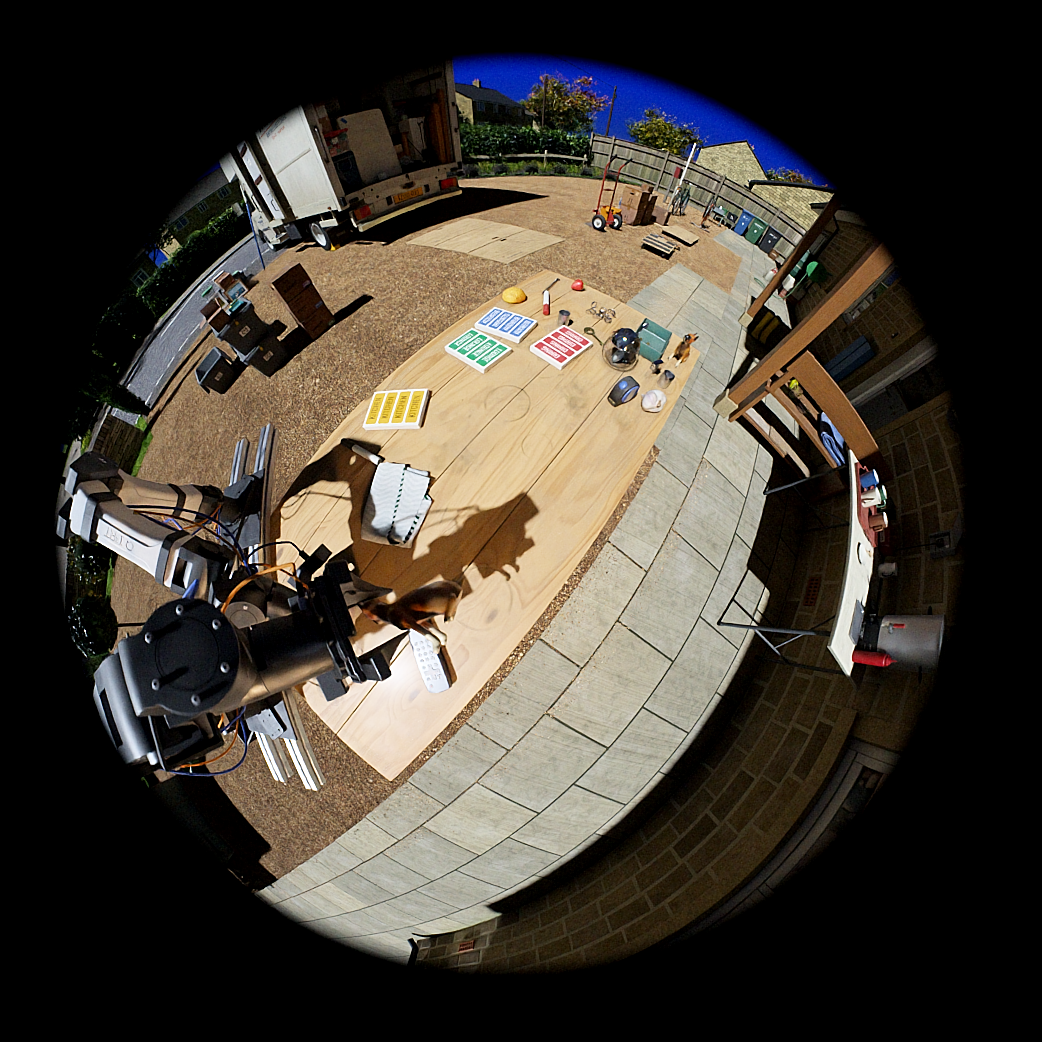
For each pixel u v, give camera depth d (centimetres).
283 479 128.9
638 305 171.8
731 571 118.6
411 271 183.7
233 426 140.7
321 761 88.0
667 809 77.8
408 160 128.5
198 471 131.6
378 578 43.8
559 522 46.8
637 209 208.6
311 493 47.6
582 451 50.3
